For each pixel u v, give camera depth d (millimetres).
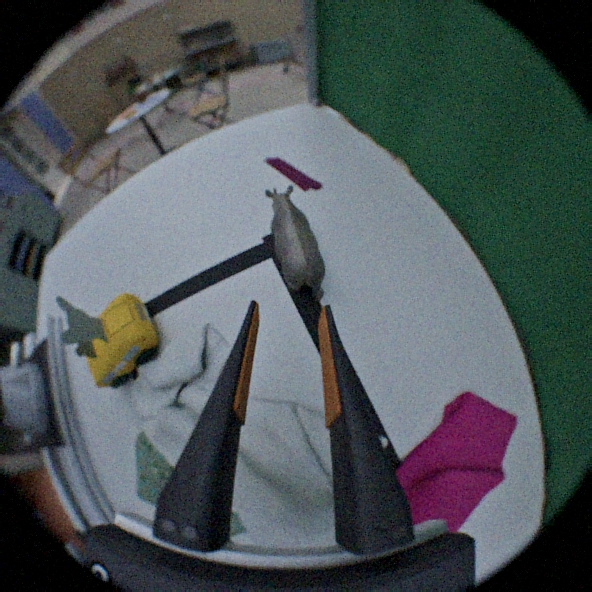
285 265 165
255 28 2072
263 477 123
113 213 290
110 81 1695
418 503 106
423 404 165
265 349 196
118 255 253
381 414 167
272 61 2726
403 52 119
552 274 106
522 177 106
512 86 52
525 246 133
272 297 212
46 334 181
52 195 2243
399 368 180
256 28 2078
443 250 215
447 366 174
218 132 332
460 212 215
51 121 1265
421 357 181
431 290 201
